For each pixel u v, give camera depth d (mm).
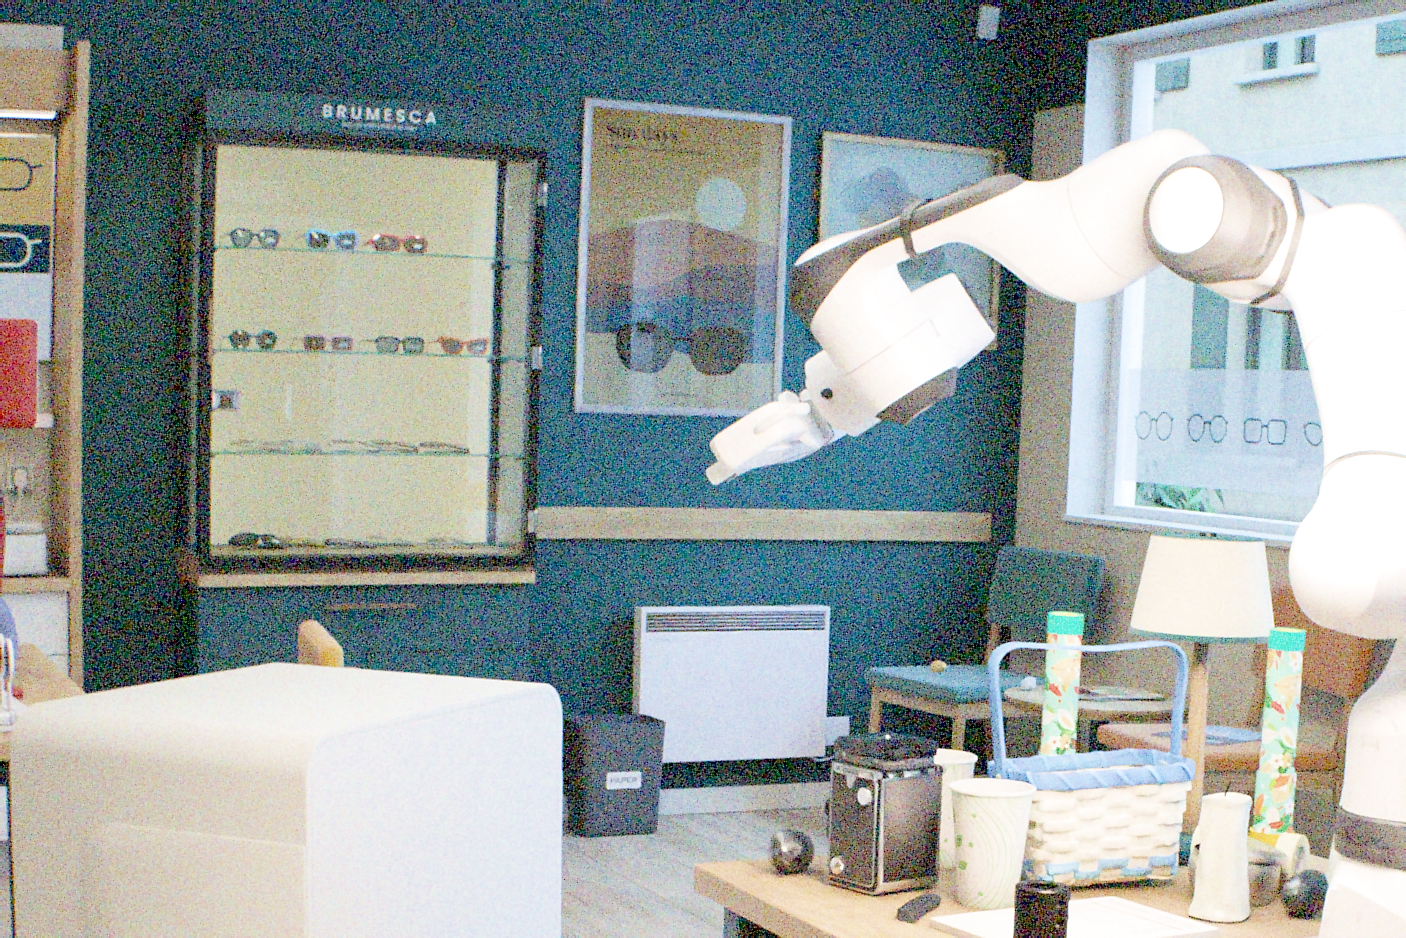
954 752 2268
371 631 5753
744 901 2098
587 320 6233
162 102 5552
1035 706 5843
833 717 6839
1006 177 1926
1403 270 1714
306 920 2112
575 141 6119
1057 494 6809
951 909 2048
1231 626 2245
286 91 5704
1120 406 6726
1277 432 6088
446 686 2478
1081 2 6528
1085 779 2095
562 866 5832
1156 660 6391
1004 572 6794
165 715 2178
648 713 6458
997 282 6823
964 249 6766
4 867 5397
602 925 5192
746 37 6302
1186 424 6463
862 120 6527
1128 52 6557
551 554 6315
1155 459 6612
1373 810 1722
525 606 5946
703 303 6392
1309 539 1657
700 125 6284
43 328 5469
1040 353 6849
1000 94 6730
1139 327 6772
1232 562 2245
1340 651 5395
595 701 6461
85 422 5617
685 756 6539
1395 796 1710
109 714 2187
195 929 2152
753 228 6423
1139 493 7625
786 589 6692
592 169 6155
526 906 2537
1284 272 1739
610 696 6481
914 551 6877
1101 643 6639
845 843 2104
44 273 5443
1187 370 6442
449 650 5885
